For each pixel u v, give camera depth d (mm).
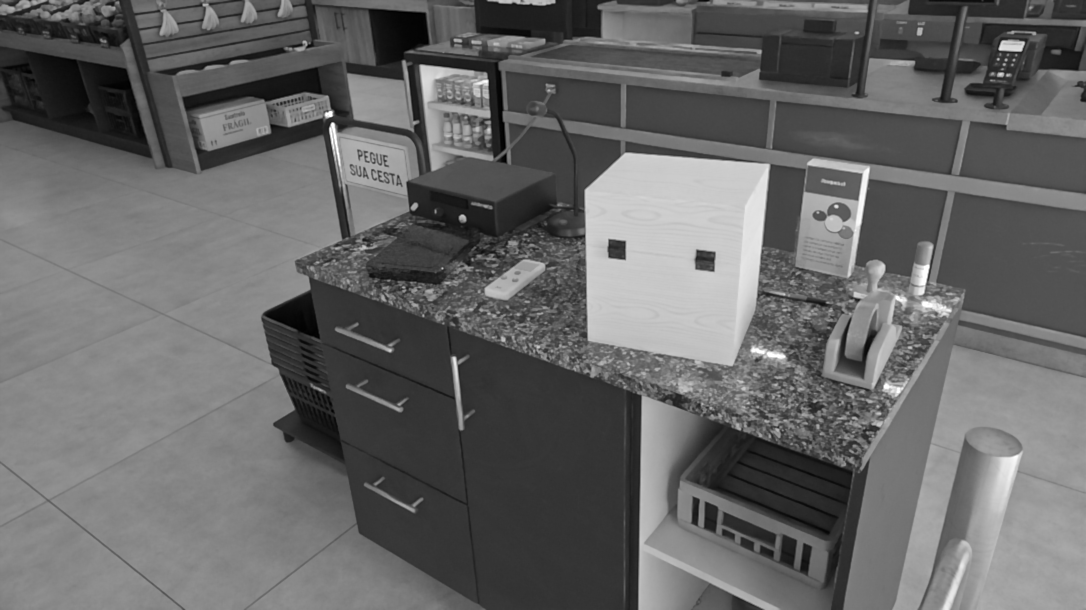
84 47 5342
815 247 1529
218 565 2157
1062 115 2610
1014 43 2544
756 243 1307
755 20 4890
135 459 2586
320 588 2069
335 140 2662
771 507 1534
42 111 6440
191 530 2282
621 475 1392
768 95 2984
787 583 1381
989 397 2694
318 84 6244
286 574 2117
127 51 5075
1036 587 1984
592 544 1518
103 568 2169
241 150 5541
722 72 3136
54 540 2274
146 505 2386
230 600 2048
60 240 4320
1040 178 2583
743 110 3089
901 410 1217
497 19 4349
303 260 1706
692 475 1481
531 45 3987
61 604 2066
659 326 1284
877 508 1267
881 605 1627
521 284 1530
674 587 1682
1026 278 2725
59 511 2382
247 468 2519
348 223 2797
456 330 1509
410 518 1900
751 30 4928
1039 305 2735
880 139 2828
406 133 2202
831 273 1531
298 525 2280
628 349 1323
